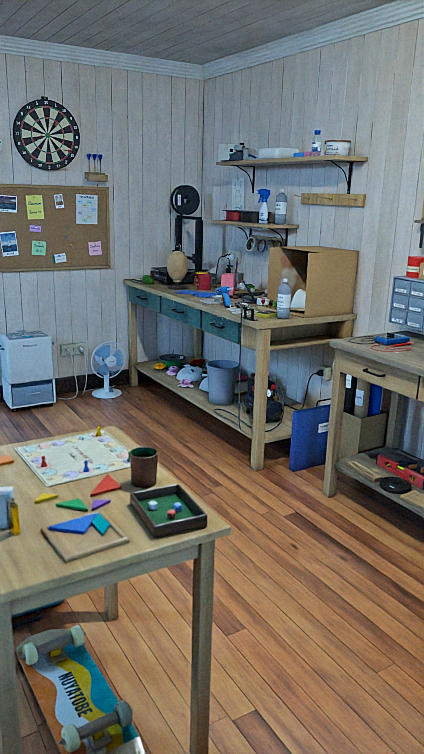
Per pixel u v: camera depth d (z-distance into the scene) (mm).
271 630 2036
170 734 1634
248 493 2970
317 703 1747
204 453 3416
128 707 1580
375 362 2561
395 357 2473
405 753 1596
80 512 1410
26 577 1168
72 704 1668
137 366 4473
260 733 1644
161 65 4088
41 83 3769
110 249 4278
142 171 4249
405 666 1894
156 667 1863
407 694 1787
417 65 2753
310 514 2788
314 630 2042
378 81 2957
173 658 1901
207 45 3664
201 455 3389
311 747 1606
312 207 3485
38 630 2007
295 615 2112
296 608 2148
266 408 3379
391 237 3010
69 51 3771
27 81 3726
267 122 3743
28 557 1232
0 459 1656
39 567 1200
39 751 1574
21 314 4081
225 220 3895
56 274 4130
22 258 3976
